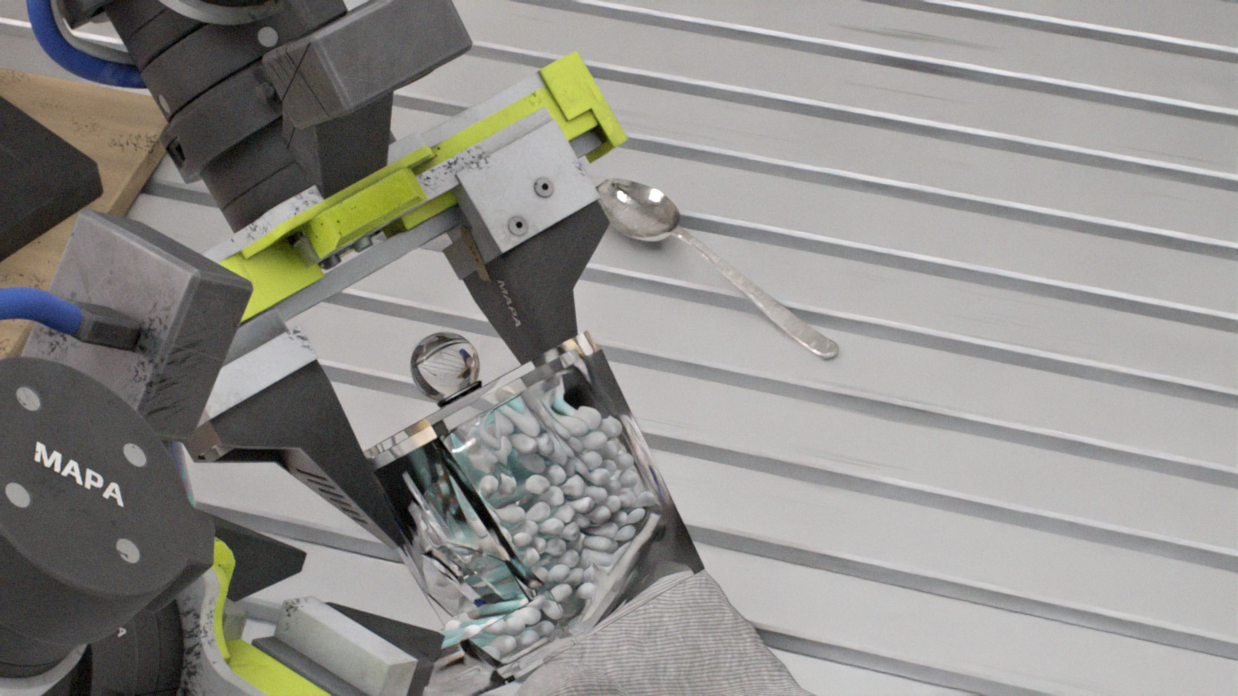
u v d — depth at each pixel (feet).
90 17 2.935
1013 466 3.905
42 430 2.138
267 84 2.838
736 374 4.063
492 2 4.643
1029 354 4.055
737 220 4.265
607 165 4.362
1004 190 4.279
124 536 2.134
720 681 3.668
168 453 2.222
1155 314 4.121
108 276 2.337
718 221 4.272
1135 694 3.632
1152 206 4.239
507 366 4.083
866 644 3.709
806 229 4.244
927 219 4.245
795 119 4.412
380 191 2.882
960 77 4.496
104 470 2.161
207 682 2.424
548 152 2.997
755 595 3.774
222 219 4.323
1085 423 3.952
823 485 3.900
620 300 4.162
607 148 3.073
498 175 2.973
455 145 3.001
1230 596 3.732
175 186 4.386
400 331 4.142
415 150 2.910
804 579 3.788
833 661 3.743
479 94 4.490
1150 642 3.687
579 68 3.061
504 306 3.016
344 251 3.012
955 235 4.219
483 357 4.097
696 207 4.288
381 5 2.647
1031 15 4.555
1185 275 4.138
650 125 4.419
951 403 3.990
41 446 2.126
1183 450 3.909
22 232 4.214
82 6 2.883
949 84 4.449
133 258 2.326
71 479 2.130
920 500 3.905
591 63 4.531
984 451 3.926
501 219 2.965
